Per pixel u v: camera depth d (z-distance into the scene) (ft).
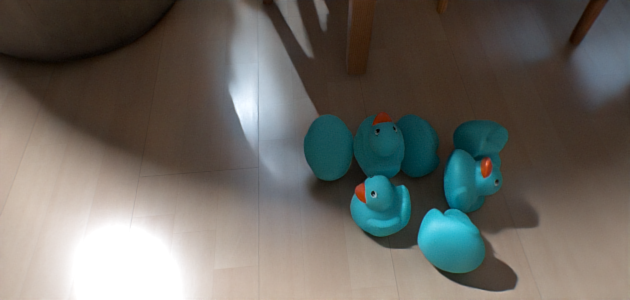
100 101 2.469
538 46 2.709
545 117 2.401
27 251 1.985
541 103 2.456
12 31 2.355
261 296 1.866
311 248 1.984
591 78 2.558
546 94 2.493
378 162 1.994
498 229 2.036
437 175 2.198
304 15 2.879
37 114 2.417
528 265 1.942
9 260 1.963
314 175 2.198
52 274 1.926
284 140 2.319
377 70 2.602
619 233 2.028
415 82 2.548
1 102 2.463
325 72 2.594
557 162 2.240
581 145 2.298
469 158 1.930
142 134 2.342
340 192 2.144
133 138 2.327
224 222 2.057
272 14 2.885
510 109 2.433
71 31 2.395
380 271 1.925
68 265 1.947
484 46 2.712
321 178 2.072
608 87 2.519
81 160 2.251
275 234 2.022
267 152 2.276
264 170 2.215
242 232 2.028
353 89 2.519
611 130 2.351
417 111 2.427
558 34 2.766
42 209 2.099
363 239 2.008
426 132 2.049
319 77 2.571
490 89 2.516
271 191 2.148
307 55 2.673
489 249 1.982
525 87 2.523
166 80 2.559
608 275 1.921
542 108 2.436
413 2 2.950
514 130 2.353
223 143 2.309
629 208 2.098
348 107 2.444
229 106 2.449
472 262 1.795
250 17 2.869
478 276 1.914
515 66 2.616
